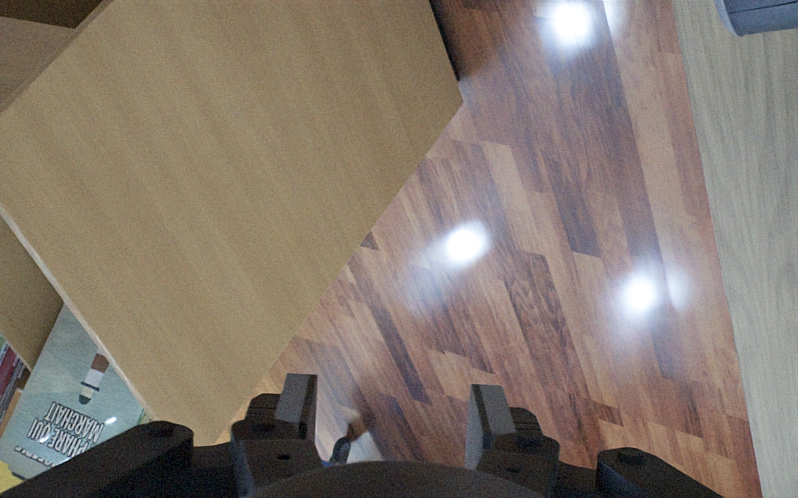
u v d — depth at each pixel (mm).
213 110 1621
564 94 1991
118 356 1577
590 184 2125
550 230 2290
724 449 2520
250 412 255
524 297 2513
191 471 221
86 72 1441
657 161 1986
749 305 860
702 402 2436
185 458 221
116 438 219
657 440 2643
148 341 1614
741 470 2544
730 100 728
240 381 1780
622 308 2349
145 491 220
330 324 3118
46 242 1446
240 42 1635
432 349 2910
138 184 1543
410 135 1991
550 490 207
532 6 1883
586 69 1920
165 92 1547
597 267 2295
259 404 261
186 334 1669
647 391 2519
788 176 747
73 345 1827
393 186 1983
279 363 3495
